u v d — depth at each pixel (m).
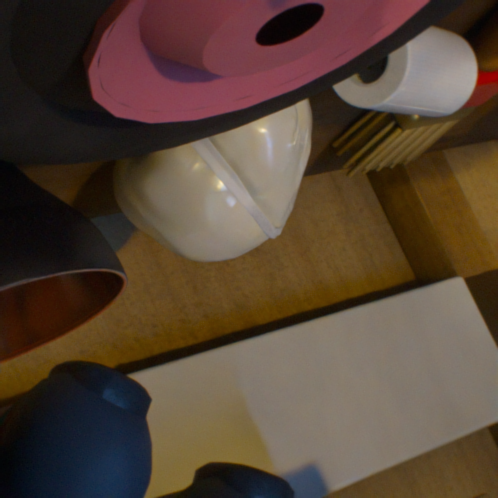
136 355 0.670
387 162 0.688
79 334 0.657
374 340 0.715
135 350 0.671
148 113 0.392
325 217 0.794
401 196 0.807
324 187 0.806
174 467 0.606
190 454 0.614
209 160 0.515
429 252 0.796
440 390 0.724
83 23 0.325
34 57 0.344
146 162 0.530
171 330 0.690
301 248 0.770
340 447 0.666
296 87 0.423
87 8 0.319
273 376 0.664
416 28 0.446
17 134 0.386
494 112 0.781
